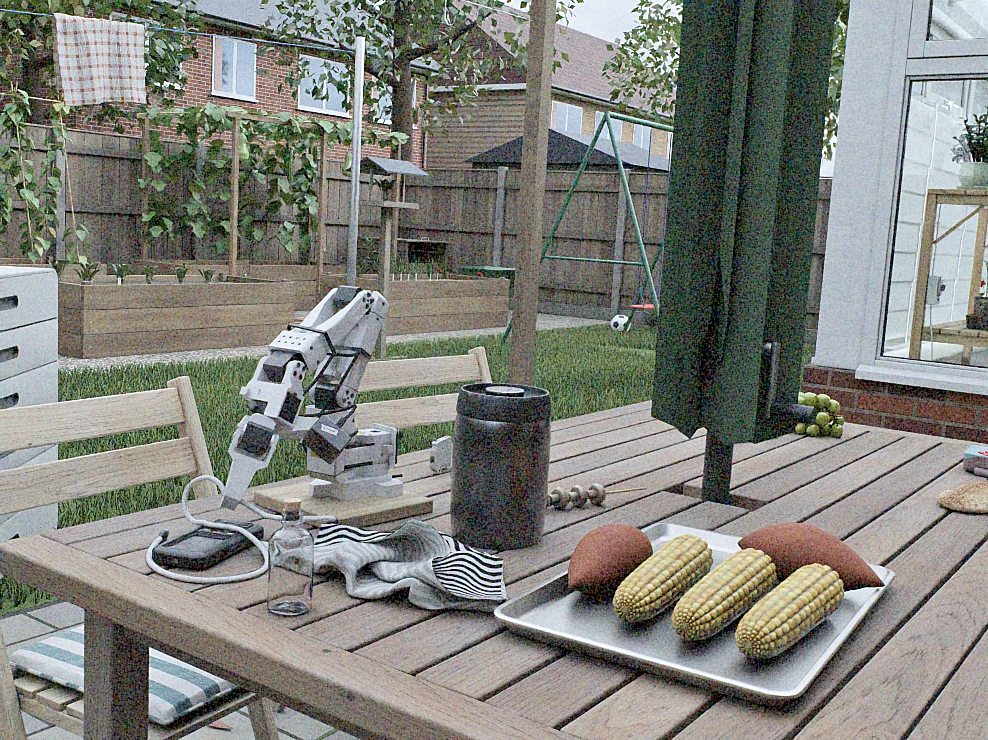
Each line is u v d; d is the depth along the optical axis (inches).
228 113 398.91
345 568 39.32
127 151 447.44
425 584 38.18
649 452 68.36
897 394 161.52
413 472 58.74
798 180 53.99
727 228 53.49
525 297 181.68
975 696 33.30
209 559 40.92
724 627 36.96
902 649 36.85
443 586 37.31
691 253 56.56
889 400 162.28
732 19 52.87
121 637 43.81
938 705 32.48
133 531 45.22
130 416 65.44
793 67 53.26
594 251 519.80
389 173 320.31
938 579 45.05
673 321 57.27
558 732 29.32
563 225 528.91
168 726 51.34
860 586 41.08
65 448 181.26
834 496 58.73
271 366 45.45
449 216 569.87
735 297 54.15
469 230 561.11
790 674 34.02
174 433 198.86
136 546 43.26
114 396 64.85
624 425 76.82
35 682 55.37
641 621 36.93
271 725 67.86
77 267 382.77
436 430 220.55
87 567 40.38
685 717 30.79
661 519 52.51
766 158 51.95
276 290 346.37
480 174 556.16
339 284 405.60
